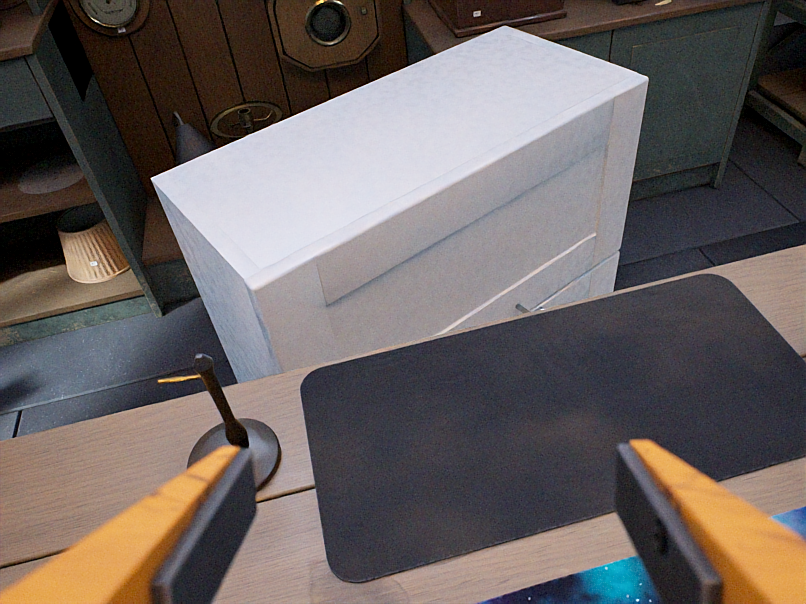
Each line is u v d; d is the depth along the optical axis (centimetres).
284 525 57.6
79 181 170.7
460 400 65.2
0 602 5.8
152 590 6.6
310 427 64.7
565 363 67.3
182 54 179.3
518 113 104.9
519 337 70.5
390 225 89.5
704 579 6.3
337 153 101.5
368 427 64.0
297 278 84.0
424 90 113.8
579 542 53.9
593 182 116.9
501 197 101.5
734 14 169.3
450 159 97.1
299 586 53.6
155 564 6.8
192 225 92.5
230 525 8.6
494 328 71.8
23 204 165.4
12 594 5.9
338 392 67.5
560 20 164.3
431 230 95.4
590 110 104.1
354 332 97.6
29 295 189.5
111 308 189.4
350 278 90.1
